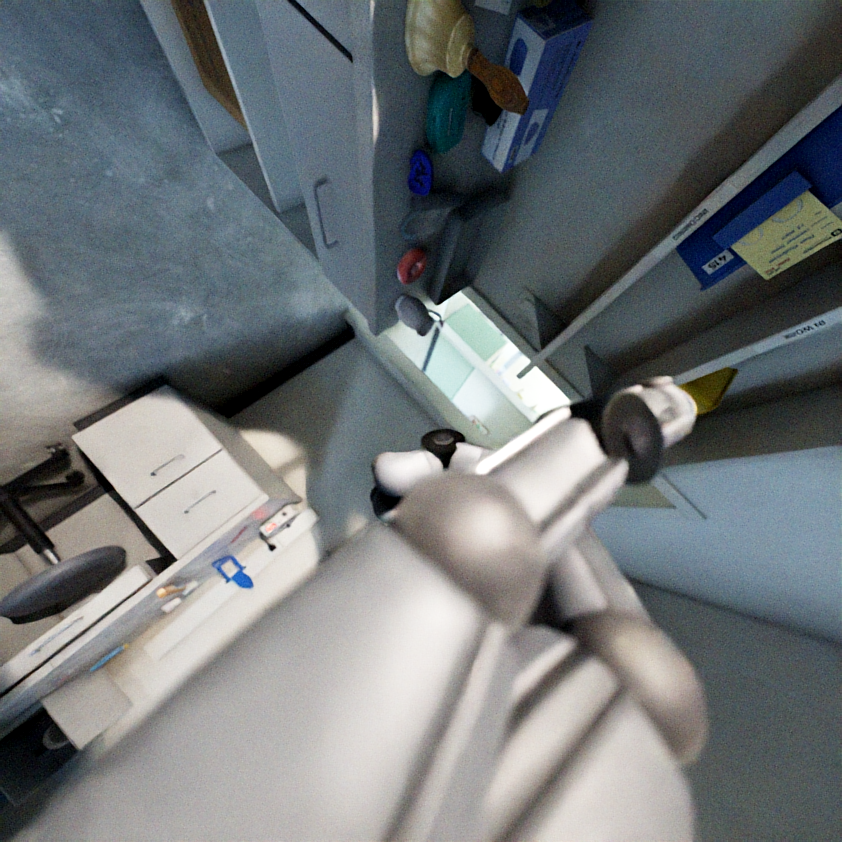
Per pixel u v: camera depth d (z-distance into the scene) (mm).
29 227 748
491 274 895
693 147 450
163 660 1462
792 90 364
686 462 631
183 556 1116
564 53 402
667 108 443
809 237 322
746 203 346
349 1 271
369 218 466
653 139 474
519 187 670
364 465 1971
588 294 720
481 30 352
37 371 999
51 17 569
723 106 407
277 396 1971
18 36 561
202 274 1148
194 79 688
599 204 583
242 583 1538
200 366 1489
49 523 1509
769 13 343
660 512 1047
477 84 407
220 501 1213
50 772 1113
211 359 1506
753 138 407
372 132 352
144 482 1172
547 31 367
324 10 304
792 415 521
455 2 279
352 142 397
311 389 2039
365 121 348
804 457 461
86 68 637
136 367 1246
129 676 1418
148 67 693
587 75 479
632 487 1249
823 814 692
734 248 367
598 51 454
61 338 977
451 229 604
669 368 570
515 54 394
